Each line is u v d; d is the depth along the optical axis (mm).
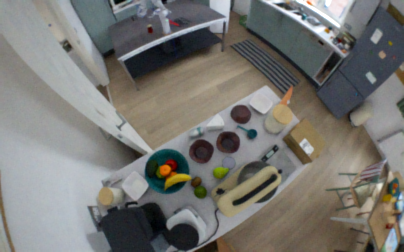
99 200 671
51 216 301
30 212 216
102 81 2241
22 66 379
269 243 1289
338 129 1869
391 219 550
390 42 611
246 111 945
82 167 691
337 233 1189
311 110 2028
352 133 1823
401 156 1039
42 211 272
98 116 626
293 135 808
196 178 783
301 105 2069
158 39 1715
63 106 744
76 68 927
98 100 951
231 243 1327
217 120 902
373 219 645
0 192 123
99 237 474
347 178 1521
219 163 858
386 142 1356
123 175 829
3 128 222
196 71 2378
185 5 2209
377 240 508
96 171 818
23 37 177
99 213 590
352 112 1879
